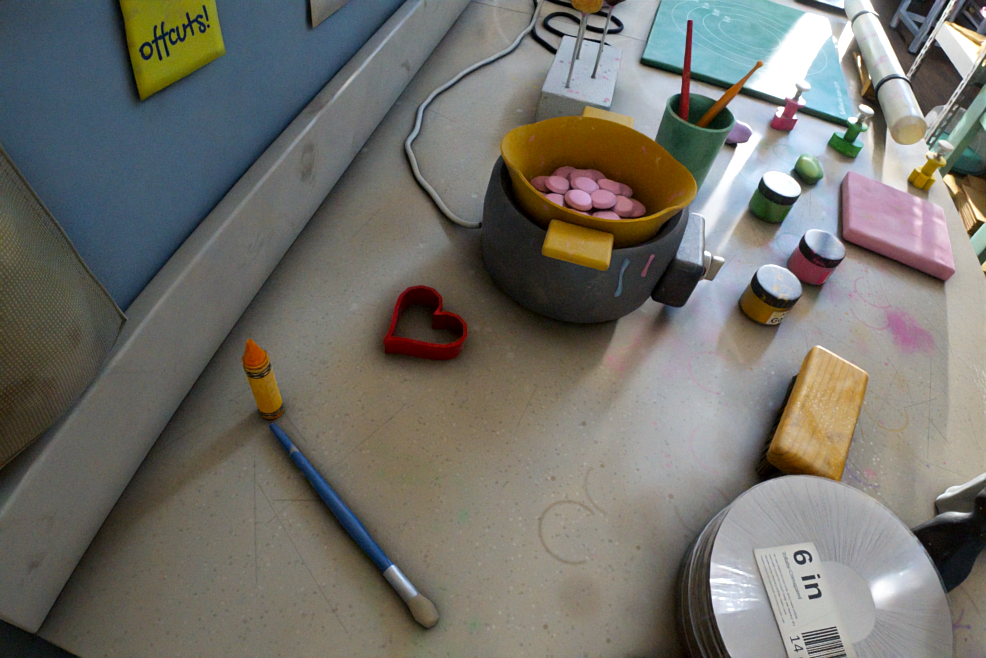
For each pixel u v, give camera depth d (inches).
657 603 13.50
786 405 16.20
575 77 25.14
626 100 28.26
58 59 9.49
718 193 24.19
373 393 16.33
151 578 12.57
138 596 12.28
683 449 16.25
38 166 9.78
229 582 12.77
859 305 20.84
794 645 11.25
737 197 24.17
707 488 15.56
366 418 15.81
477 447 15.62
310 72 19.02
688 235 18.47
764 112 29.28
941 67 130.06
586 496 15.06
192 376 15.62
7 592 10.31
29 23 8.66
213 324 16.00
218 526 13.53
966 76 75.11
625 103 28.06
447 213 21.17
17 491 10.22
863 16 35.79
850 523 13.14
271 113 17.38
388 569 13.01
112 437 12.79
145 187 12.86
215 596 12.53
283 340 17.14
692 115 22.86
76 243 11.25
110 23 10.39
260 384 14.06
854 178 25.08
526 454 15.64
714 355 18.55
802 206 24.36
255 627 12.24
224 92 14.76
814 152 27.39
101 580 12.37
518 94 27.48
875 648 11.31
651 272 17.16
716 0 37.99
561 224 15.96
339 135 20.89
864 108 26.14
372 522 14.04
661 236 16.90
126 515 13.39
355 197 21.53
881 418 17.65
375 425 15.71
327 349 17.10
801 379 16.36
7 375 8.32
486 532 14.19
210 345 16.14
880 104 29.86
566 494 15.04
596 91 24.55
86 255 11.62
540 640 12.74
